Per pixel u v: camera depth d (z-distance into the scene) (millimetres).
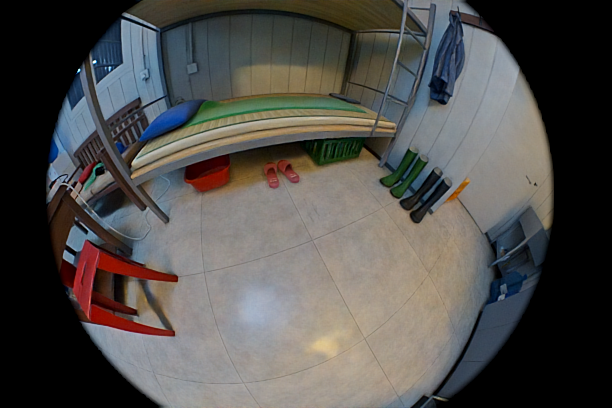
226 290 491
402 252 668
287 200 873
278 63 923
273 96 992
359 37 791
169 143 422
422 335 294
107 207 541
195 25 317
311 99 939
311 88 1240
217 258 585
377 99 1067
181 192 829
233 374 203
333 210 850
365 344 343
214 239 649
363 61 959
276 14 495
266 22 548
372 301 494
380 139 1232
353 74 1170
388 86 543
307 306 487
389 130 880
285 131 611
